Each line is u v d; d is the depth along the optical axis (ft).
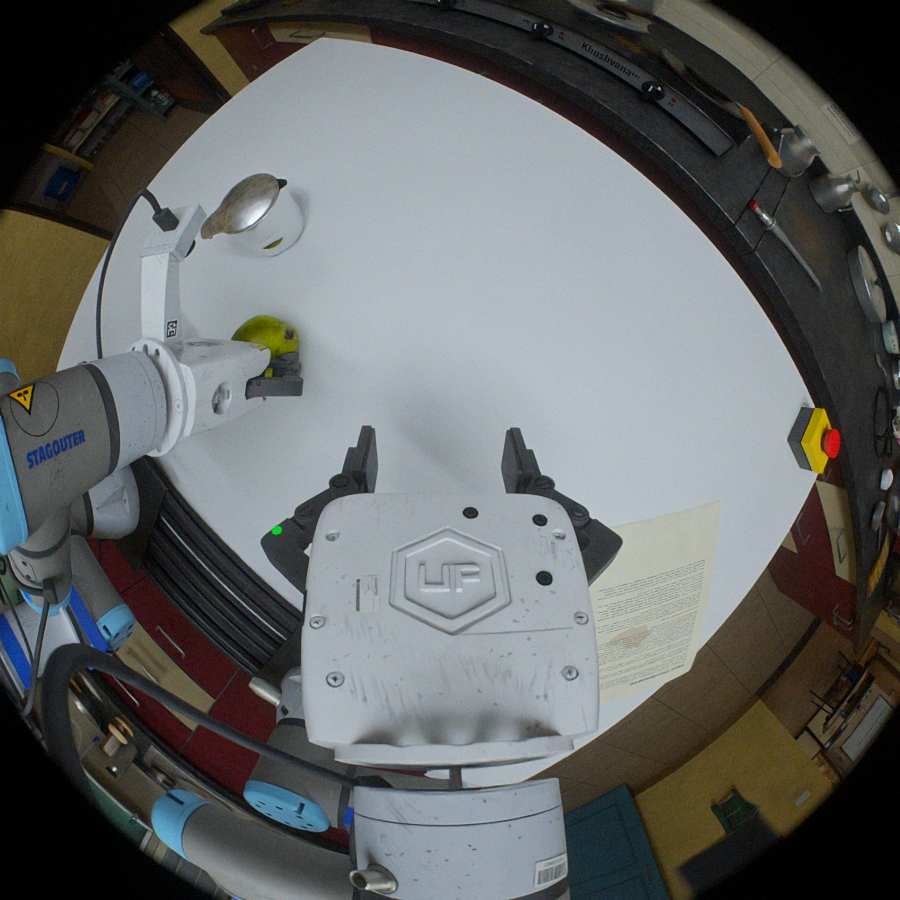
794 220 1.050
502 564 0.393
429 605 0.348
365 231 1.112
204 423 0.610
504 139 1.057
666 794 4.239
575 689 0.279
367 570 0.375
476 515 0.446
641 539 1.249
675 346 1.162
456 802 0.177
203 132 0.990
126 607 0.749
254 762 2.528
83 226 2.098
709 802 3.015
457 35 0.940
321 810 0.594
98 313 0.460
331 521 0.429
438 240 1.119
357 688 0.270
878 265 0.839
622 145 1.302
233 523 1.241
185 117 3.187
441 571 0.383
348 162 1.068
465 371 1.176
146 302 0.485
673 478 1.223
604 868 2.623
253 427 1.196
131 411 0.417
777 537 1.266
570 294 1.143
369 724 0.244
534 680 0.284
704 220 1.336
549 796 0.196
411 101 1.022
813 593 2.792
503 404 1.190
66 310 2.776
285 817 0.549
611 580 1.269
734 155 1.014
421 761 0.197
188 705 0.176
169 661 2.824
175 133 3.251
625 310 1.148
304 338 1.159
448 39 0.998
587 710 0.263
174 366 0.523
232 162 1.041
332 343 1.162
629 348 1.165
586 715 0.259
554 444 1.206
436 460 1.211
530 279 1.137
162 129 3.172
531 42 0.939
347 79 0.985
